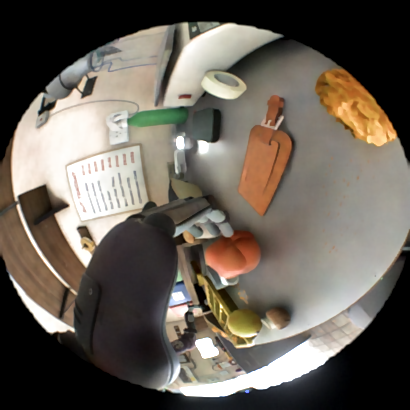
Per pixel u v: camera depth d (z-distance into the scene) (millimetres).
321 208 85
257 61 57
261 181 145
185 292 537
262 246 176
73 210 463
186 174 502
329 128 52
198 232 157
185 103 213
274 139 106
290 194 116
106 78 227
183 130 410
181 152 417
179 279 485
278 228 142
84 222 511
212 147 249
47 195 348
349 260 55
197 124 238
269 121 97
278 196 133
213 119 177
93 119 342
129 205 571
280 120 88
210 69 89
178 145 311
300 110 67
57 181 369
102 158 440
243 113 135
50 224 354
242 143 163
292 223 120
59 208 378
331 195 73
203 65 78
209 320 475
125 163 494
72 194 427
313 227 95
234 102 139
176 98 182
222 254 152
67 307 364
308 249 102
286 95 68
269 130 104
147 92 382
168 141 537
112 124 257
